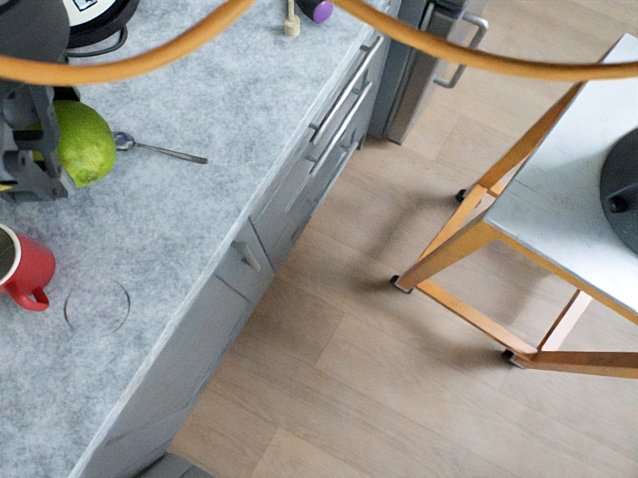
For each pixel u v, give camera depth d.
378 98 1.392
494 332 1.310
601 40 1.730
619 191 0.692
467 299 1.536
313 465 1.436
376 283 1.552
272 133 0.690
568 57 1.717
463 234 0.822
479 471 1.426
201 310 0.867
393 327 1.521
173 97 0.705
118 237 0.660
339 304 1.539
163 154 0.685
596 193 0.722
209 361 1.227
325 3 0.696
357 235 1.587
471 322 1.322
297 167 0.914
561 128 0.746
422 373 1.489
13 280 0.570
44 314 0.639
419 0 0.981
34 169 0.273
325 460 1.439
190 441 1.456
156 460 1.252
